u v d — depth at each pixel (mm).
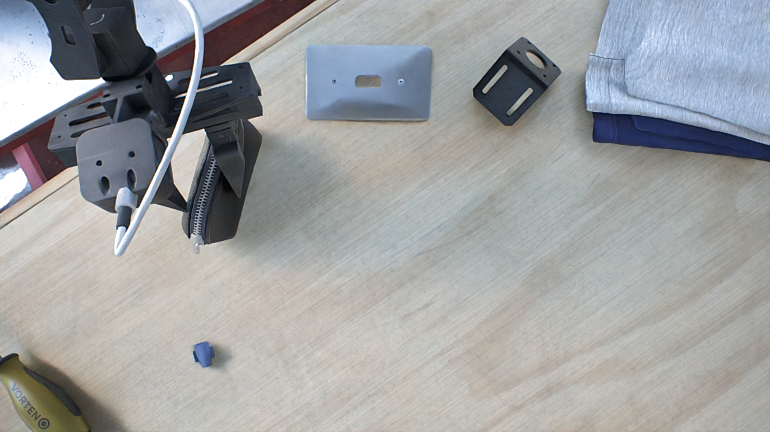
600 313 562
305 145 571
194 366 560
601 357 560
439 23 577
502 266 565
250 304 563
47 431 522
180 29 724
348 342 561
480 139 571
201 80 457
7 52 722
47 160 1476
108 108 403
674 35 564
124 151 368
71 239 566
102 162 367
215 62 1489
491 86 574
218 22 730
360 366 560
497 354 560
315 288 564
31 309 563
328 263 565
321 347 561
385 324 562
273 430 557
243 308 563
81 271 565
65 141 440
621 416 557
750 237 566
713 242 566
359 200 568
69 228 567
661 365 560
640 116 559
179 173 570
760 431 556
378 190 569
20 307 563
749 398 558
